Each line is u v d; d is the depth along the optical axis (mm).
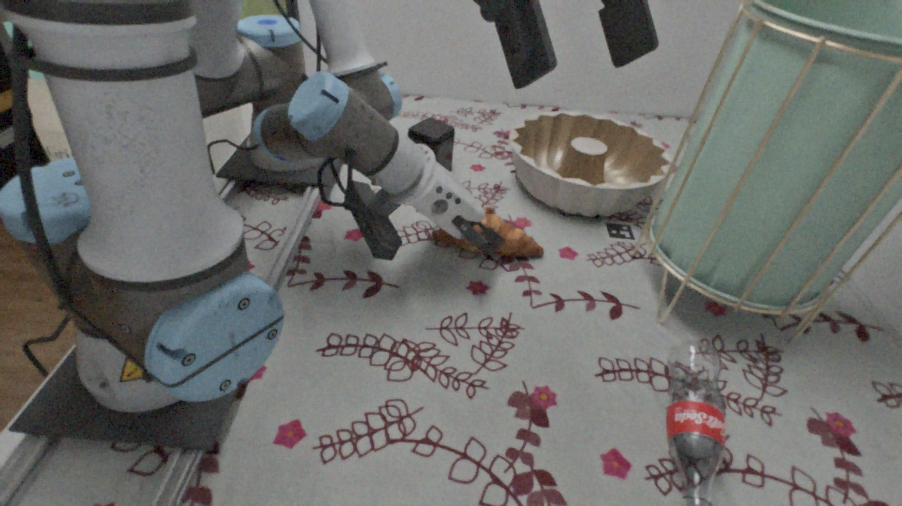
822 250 461
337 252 655
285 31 651
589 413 486
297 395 483
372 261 645
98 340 393
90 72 203
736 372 537
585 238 712
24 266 1789
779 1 489
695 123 1059
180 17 215
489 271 643
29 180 252
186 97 238
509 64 262
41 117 1366
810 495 435
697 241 519
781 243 453
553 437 464
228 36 545
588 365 533
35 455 404
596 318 588
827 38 370
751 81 430
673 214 549
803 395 519
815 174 417
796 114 404
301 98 443
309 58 1050
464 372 516
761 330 589
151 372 282
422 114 1012
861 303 638
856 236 454
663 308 609
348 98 439
